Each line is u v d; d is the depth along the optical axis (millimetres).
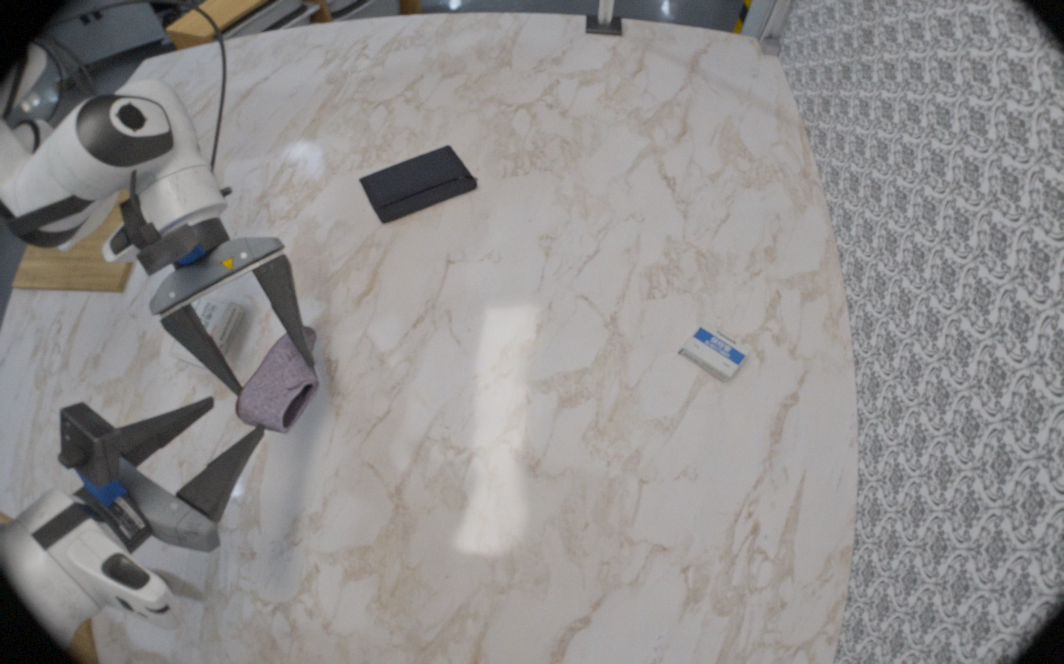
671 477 530
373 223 634
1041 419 261
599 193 653
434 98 715
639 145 684
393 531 504
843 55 554
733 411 555
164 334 577
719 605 476
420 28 787
